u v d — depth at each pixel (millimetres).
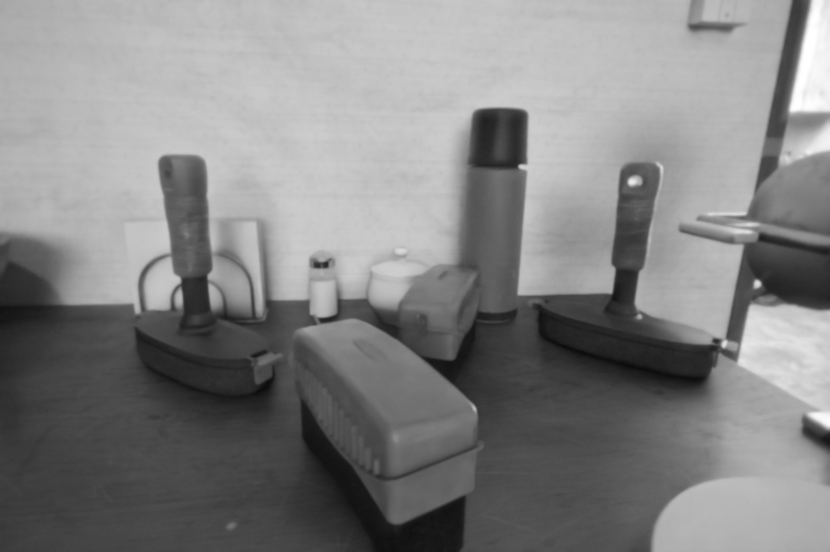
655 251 734
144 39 576
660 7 643
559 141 672
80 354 479
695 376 445
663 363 451
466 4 611
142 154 608
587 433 358
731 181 721
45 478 299
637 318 484
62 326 554
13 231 611
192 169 397
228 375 392
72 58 571
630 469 318
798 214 296
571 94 657
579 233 711
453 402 229
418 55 619
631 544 256
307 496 287
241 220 555
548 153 674
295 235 658
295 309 628
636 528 267
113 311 608
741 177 721
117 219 623
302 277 674
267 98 610
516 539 258
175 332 433
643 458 329
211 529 261
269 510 276
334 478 289
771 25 668
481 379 441
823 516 222
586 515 276
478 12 616
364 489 244
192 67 590
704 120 691
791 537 222
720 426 370
